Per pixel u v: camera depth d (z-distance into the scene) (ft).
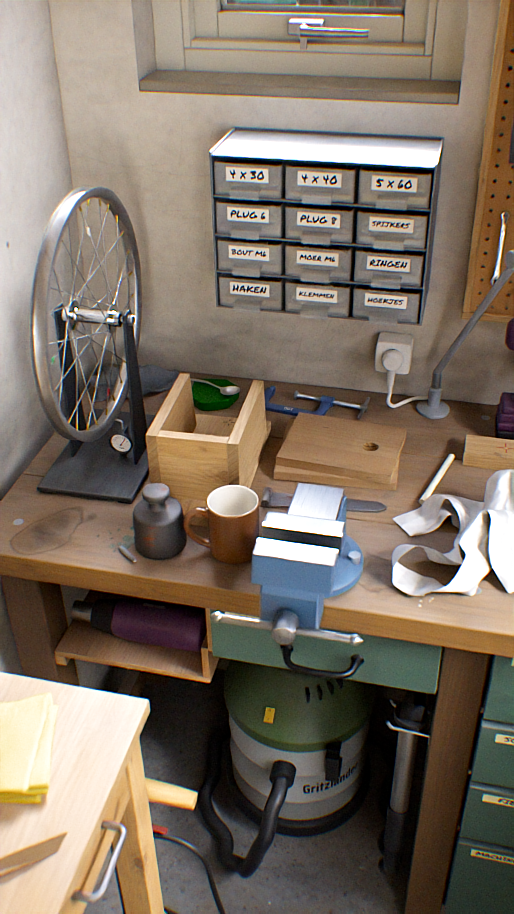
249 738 5.887
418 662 4.339
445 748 4.760
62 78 5.132
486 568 4.253
